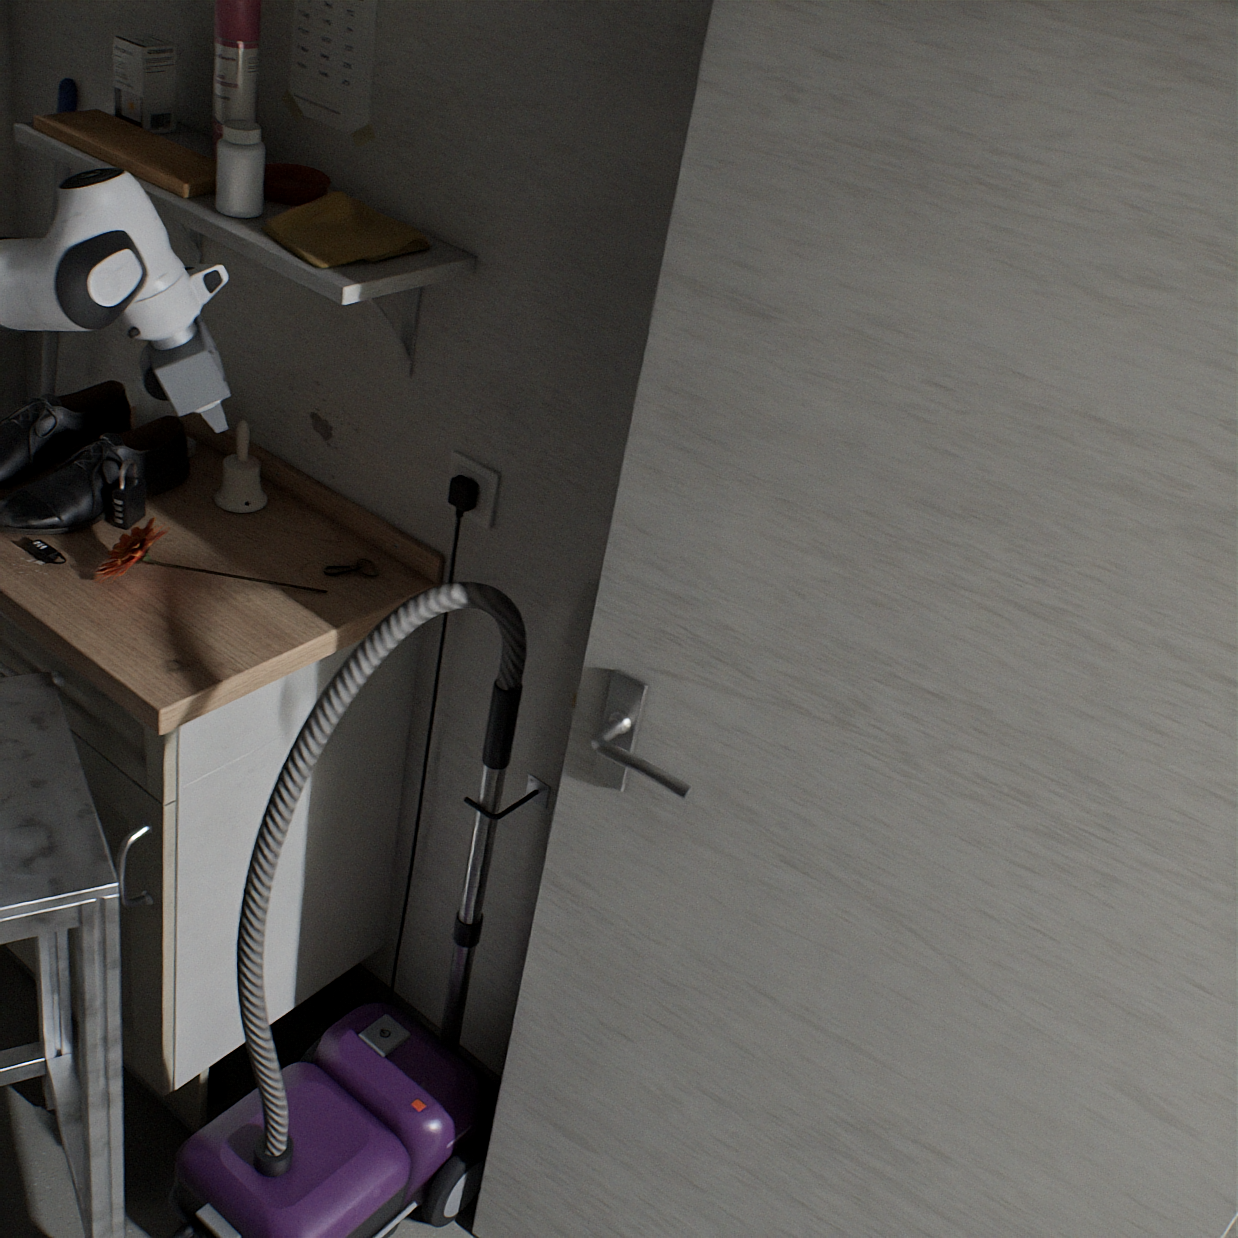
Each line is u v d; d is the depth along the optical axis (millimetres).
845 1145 1634
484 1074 2302
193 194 1752
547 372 1736
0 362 2454
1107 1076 1402
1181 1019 1333
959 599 1295
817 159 1212
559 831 1697
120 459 1976
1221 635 1177
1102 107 1076
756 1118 1698
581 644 1855
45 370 2322
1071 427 1180
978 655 1306
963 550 1275
